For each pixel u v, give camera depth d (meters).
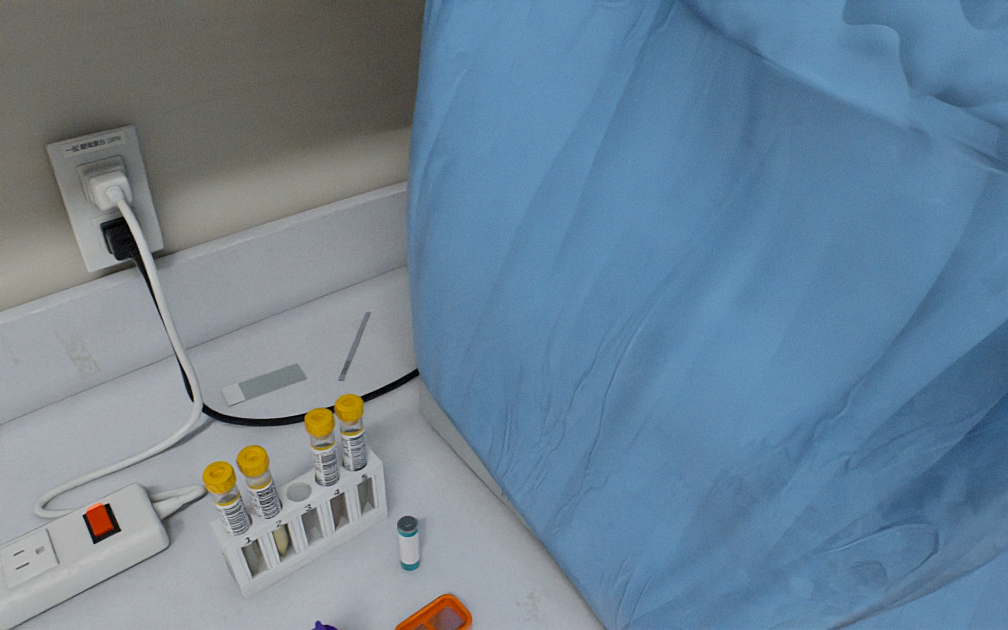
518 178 0.379
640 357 0.342
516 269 0.396
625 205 0.346
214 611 0.425
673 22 0.301
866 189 0.242
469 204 0.400
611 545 0.397
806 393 0.281
